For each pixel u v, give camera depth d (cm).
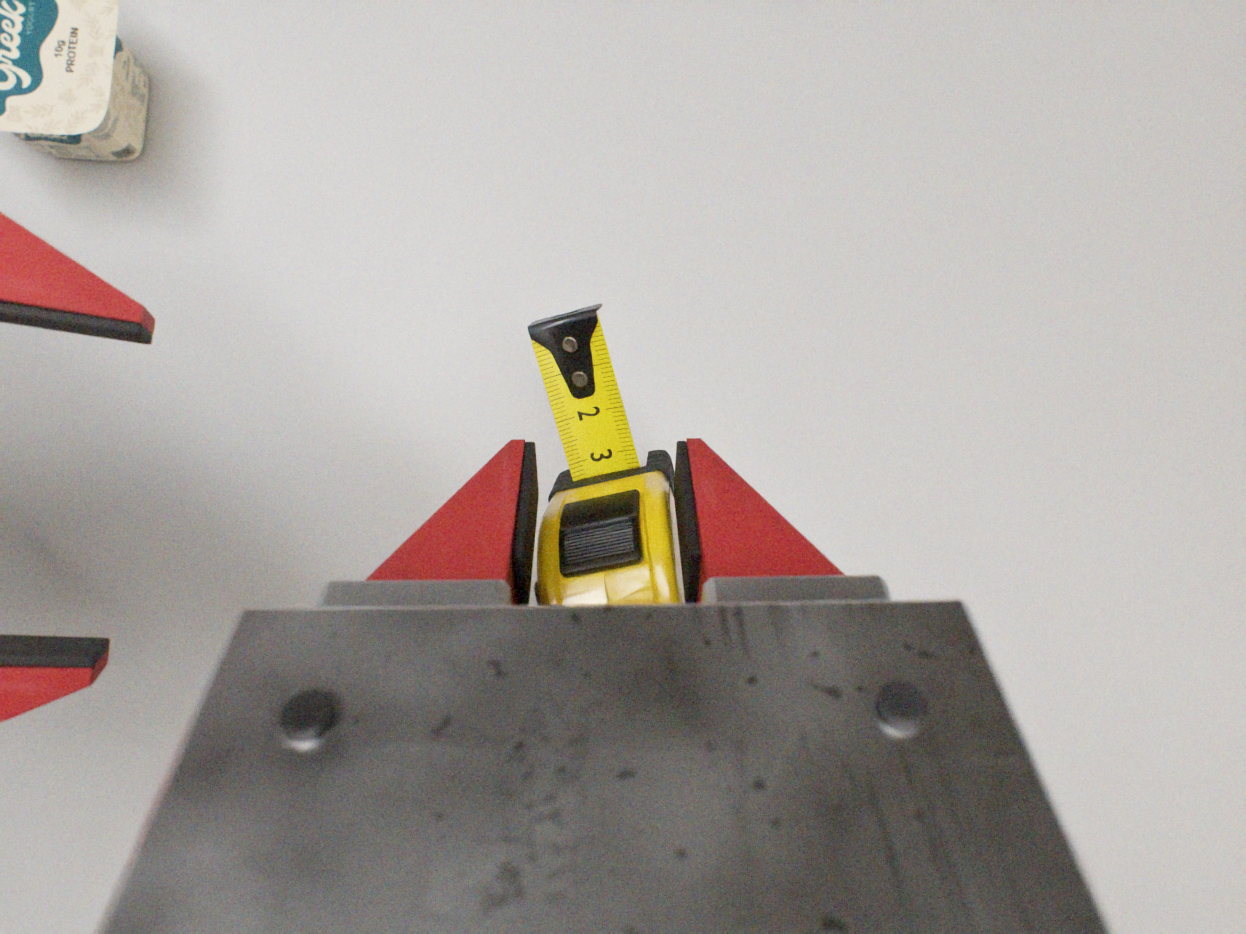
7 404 32.6
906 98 35.6
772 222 34.9
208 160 33.7
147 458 32.8
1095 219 35.7
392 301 33.8
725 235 34.7
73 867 31.7
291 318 33.5
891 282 35.0
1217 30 36.6
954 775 8.7
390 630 10.2
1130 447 35.2
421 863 7.9
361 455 33.3
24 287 12.6
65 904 31.6
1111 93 36.1
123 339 14.2
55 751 32.0
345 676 9.6
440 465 33.5
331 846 8.1
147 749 32.2
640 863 8.0
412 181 34.1
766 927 7.5
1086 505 34.9
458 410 33.7
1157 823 34.3
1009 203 35.5
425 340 33.7
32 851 31.7
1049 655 34.5
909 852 8.1
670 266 34.5
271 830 8.2
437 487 33.4
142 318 13.4
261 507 33.0
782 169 35.0
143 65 33.8
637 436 34.0
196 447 33.0
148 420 32.9
